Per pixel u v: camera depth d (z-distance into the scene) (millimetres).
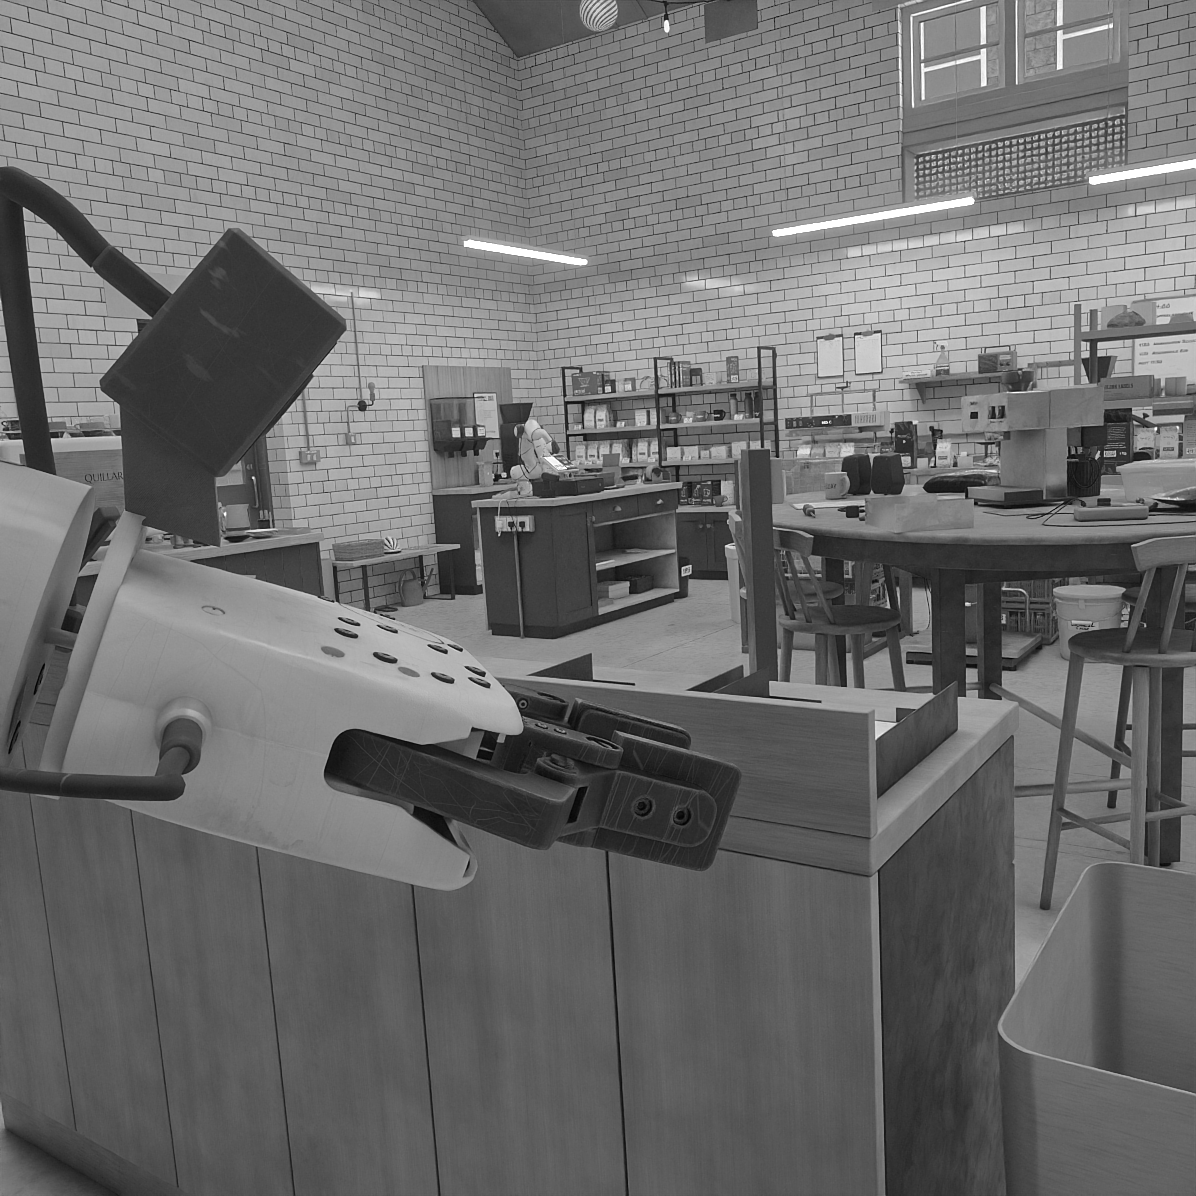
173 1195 1842
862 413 8379
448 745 270
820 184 8748
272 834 244
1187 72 7253
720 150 9181
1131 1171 974
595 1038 1241
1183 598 2944
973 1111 1338
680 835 300
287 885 1516
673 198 9491
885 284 8580
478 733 275
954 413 8434
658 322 9758
